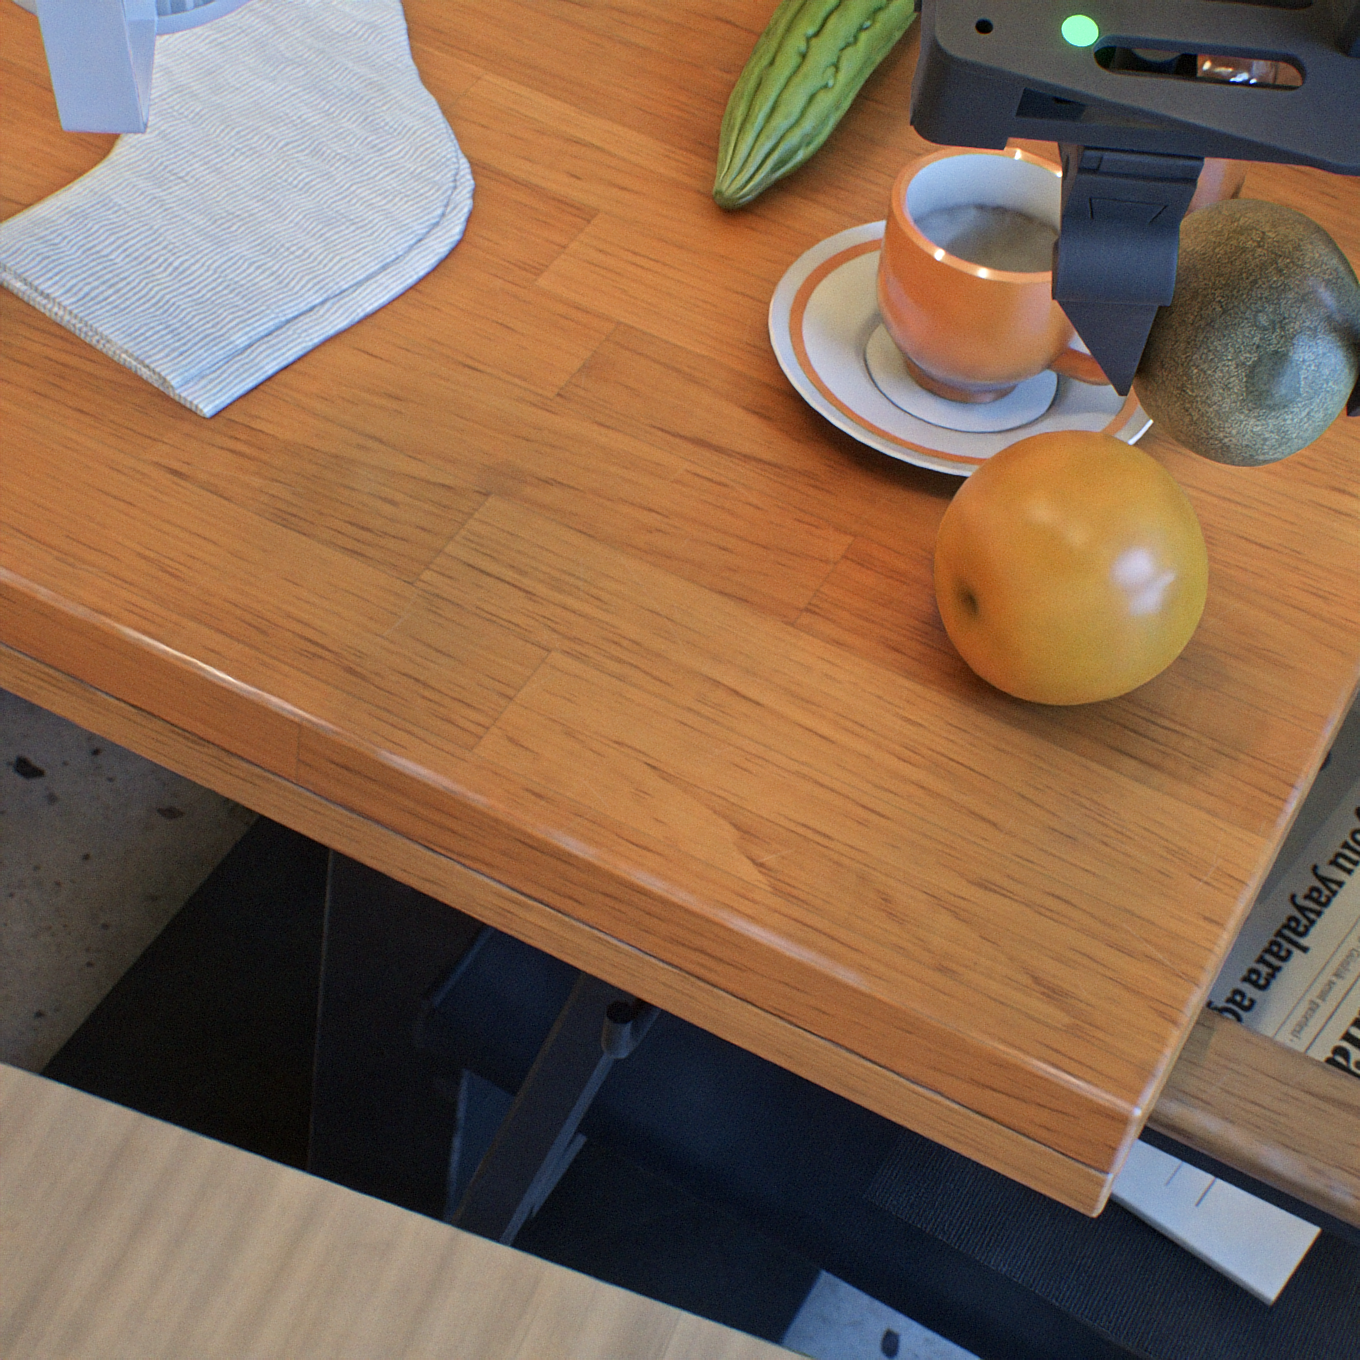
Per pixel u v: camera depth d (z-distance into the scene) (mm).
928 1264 1014
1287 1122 812
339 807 762
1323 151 442
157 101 905
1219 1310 1027
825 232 910
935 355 828
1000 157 845
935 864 737
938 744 765
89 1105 799
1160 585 734
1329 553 836
